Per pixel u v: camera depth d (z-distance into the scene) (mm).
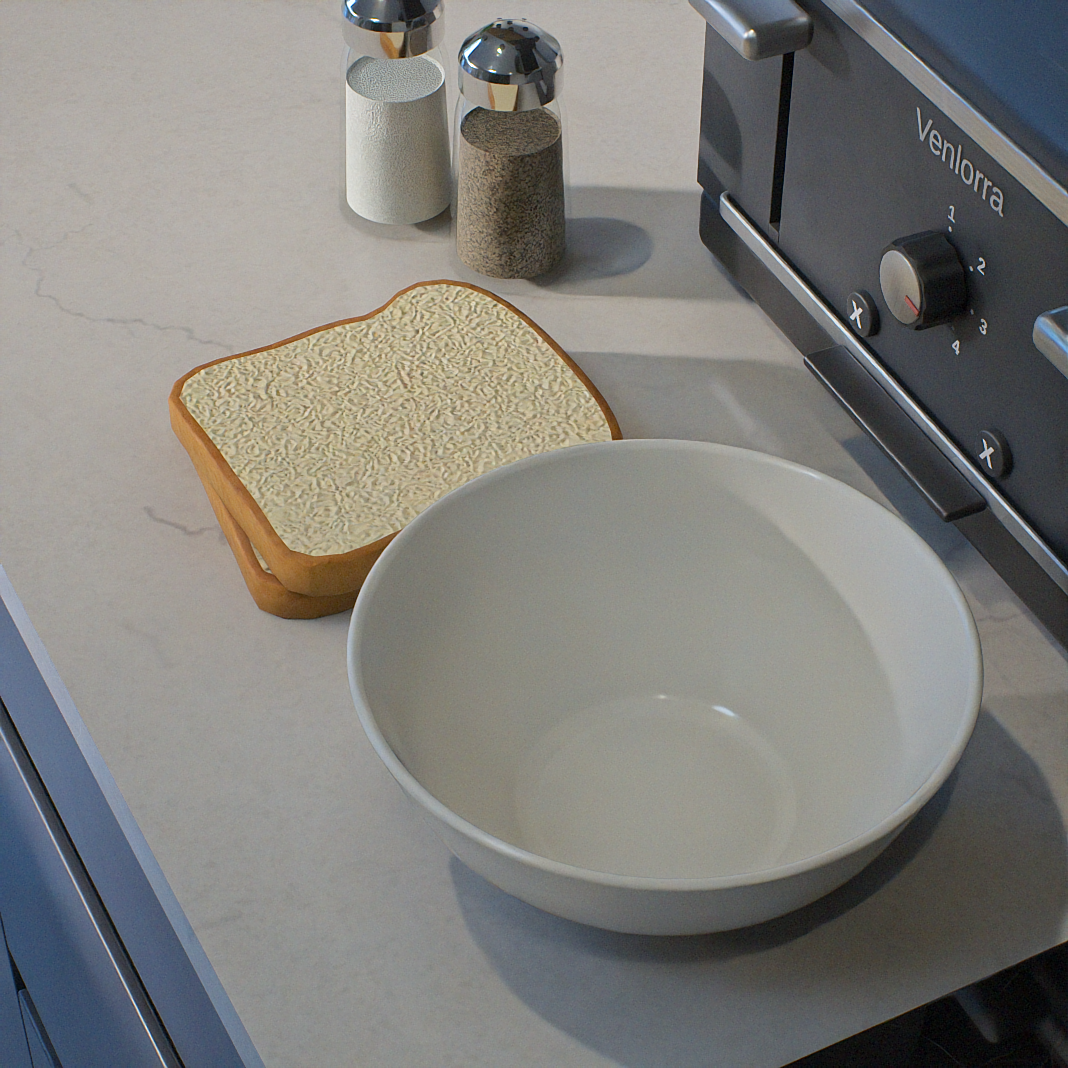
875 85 695
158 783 662
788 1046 600
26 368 793
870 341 741
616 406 781
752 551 668
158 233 848
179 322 812
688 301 822
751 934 626
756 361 798
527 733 660
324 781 663
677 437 770
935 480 702
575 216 857
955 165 668
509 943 623
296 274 831
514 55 774
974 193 664
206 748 672
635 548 673
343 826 651
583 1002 610
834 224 741
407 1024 604
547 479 661
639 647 674
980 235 667
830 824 627
